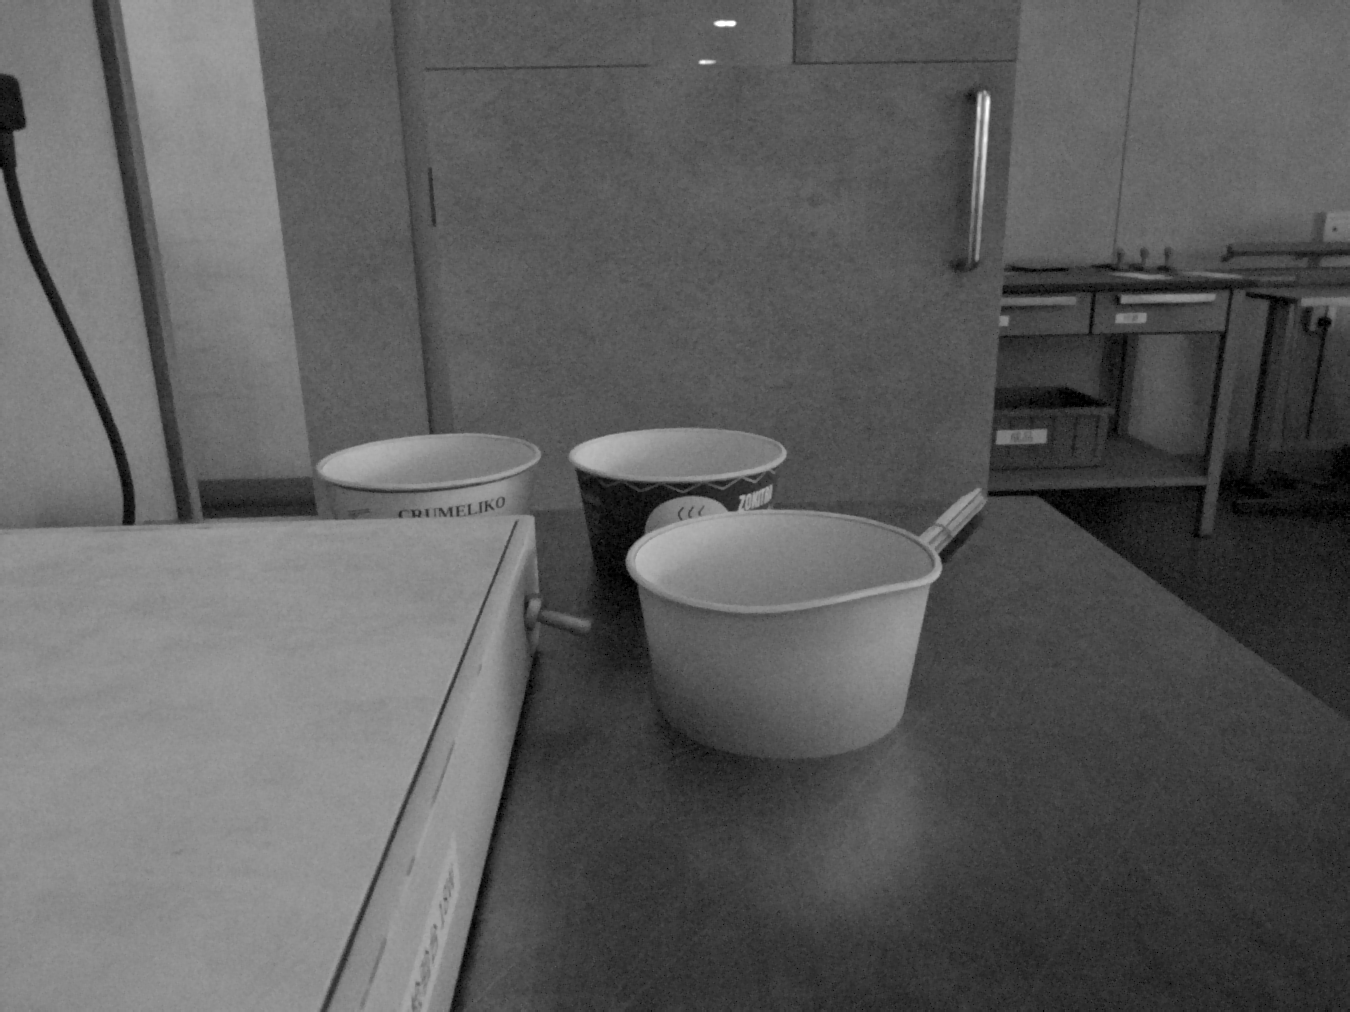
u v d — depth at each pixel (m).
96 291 0.761
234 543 0.496
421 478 0.721
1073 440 3.233
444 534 0.504
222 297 3.537
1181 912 0.331
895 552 0.493
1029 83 3.436
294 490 3.743
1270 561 2.976
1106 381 3.745
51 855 0.255
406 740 0.308
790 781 0.411
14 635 0.391
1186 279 2.944
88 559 0.477
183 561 0.471
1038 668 0.506
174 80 3.331
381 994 0.217
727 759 0.428
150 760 0.299
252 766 0.295
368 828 0.264
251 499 3.747
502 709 0.402
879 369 1.840
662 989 0.302
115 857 0.254
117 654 0.372
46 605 0.421
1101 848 0.364
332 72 1.685
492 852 0.369
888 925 0.328
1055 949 0.316
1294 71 3.457
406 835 0.261
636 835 0.377
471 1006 0.297
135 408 0.815
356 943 0.222
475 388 1.822
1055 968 0.308
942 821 0.382
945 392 1.857
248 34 3.301
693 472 0.730
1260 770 0.412
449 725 0.316
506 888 0.349
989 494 3.713
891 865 0.357
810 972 0.308
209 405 3.644
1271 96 3.478
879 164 1.738
